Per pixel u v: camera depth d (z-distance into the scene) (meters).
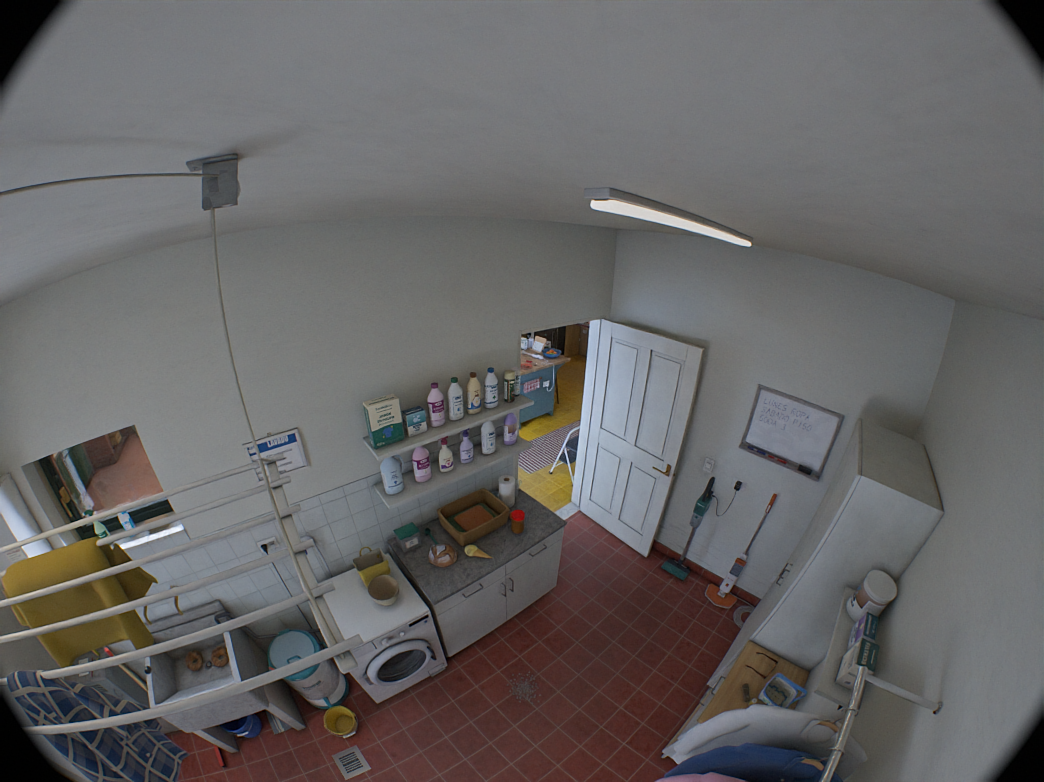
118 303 0.802
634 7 0.097
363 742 1.423
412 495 1.909
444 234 1.784
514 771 1.379
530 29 0.126
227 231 0.990
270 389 1.420
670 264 2.470
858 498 1.037
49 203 0.103
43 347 0.543
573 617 2.539
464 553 2.102
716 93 0.171
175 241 0.832
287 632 1.594
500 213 1.621
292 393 1.503
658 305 2.643
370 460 1.914
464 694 1.887
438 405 1.934
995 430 0.515
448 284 1.908
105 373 0.817
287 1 0.068
